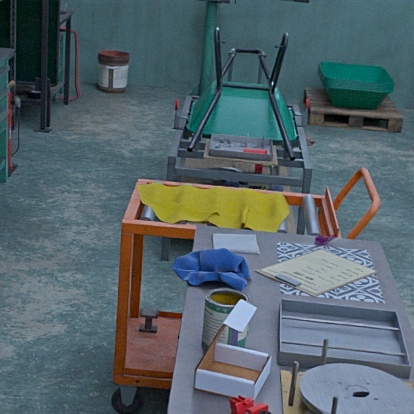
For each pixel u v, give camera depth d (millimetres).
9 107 6132
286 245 2962
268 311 2492
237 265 2646
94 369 3868
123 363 3428
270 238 3012
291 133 5245
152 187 3581
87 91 8783
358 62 9013
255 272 2737
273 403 2049
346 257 2904
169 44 9059
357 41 8942
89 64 9175
